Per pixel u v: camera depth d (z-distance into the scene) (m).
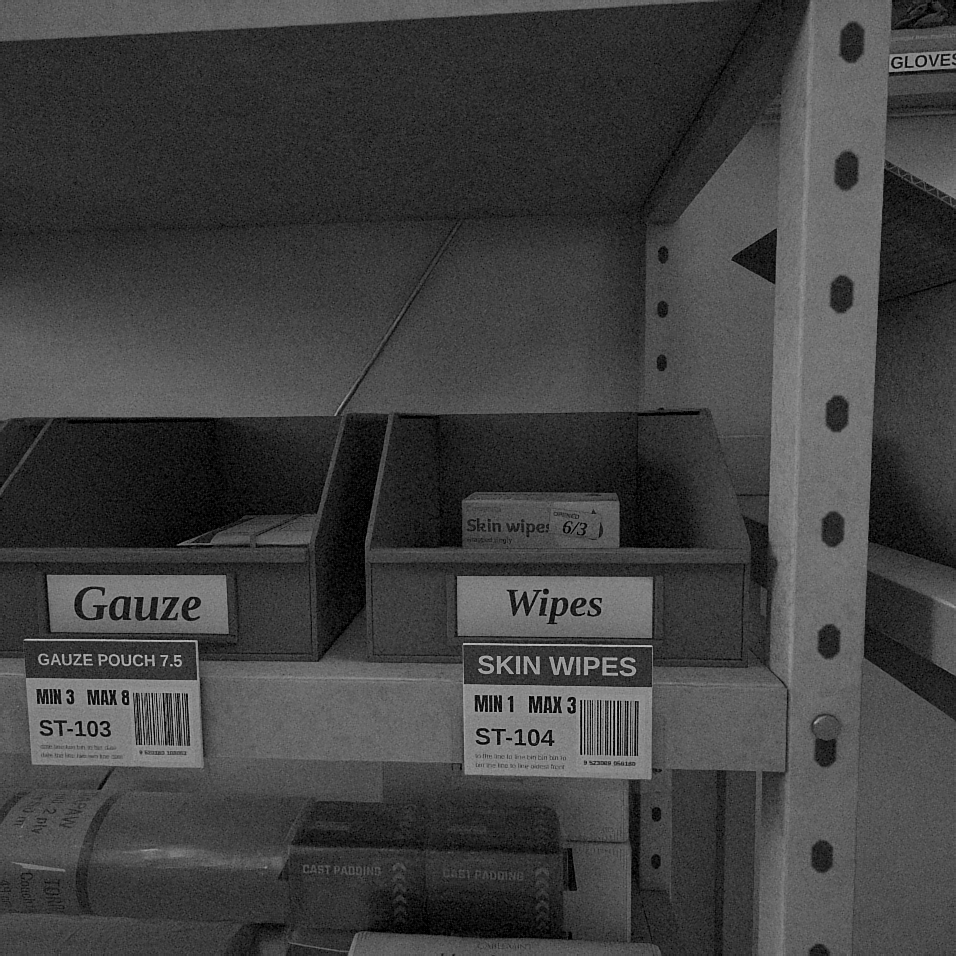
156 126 0.464
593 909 0.627
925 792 0.724
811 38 0.284
